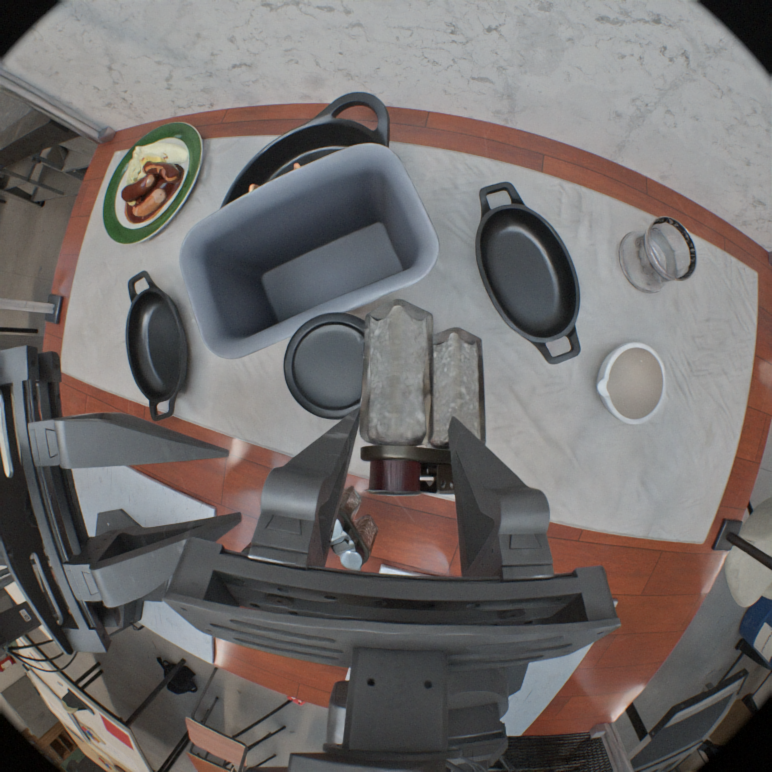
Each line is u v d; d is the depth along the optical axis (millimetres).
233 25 258
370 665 79
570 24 186
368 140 396
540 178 407
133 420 143
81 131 435
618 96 257
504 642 79
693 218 371
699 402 390
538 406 428
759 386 366
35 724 1638
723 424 383
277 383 474
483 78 320
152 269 495
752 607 1035
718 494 388
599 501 422
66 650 89
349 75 366
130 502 521
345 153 251
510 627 75
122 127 492
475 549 140
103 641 105
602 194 394
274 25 265
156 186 467
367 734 62
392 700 70
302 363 234
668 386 398
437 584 96
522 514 109
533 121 375
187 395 495
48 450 101
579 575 97
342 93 411
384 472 161
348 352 230
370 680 77
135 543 139
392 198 284
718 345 378
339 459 140
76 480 545
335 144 433
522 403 431
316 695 509
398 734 62
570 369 419
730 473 383
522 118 377
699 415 391
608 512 421
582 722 439
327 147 438
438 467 172
